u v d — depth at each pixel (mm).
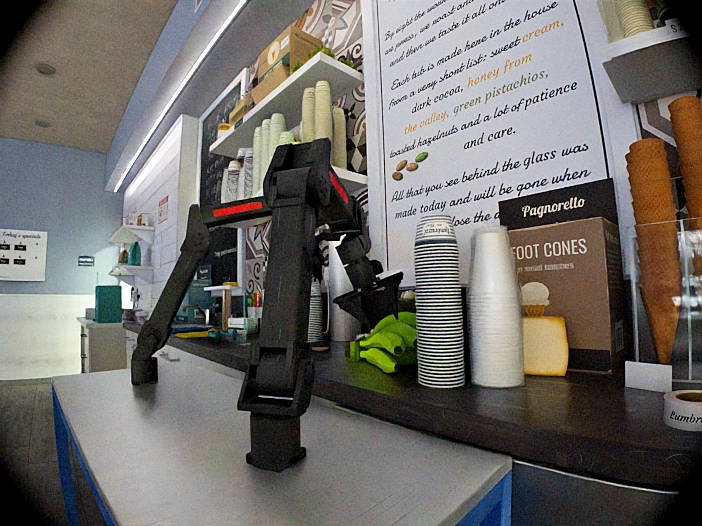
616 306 669
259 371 429
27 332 3989
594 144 812
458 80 1106
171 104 2658
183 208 2825
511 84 974
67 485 799
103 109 3636
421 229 649
